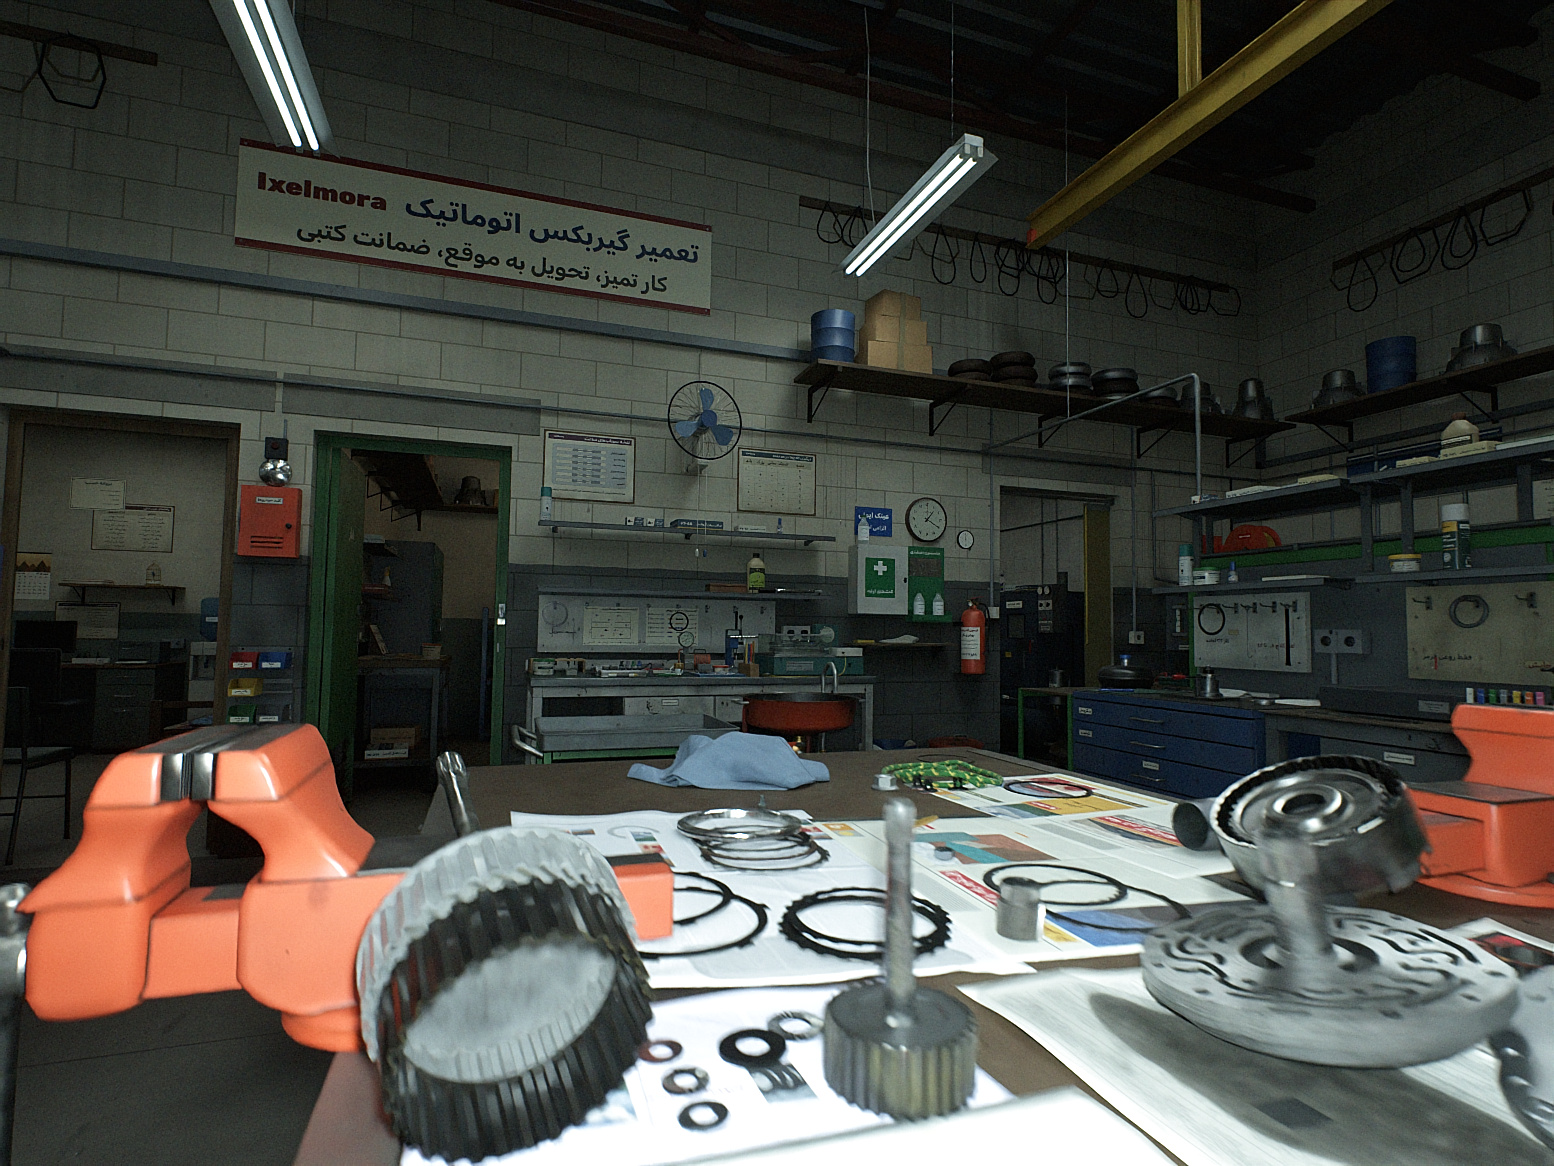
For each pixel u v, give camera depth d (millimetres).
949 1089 424
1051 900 755
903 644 4790
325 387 3949
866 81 4513
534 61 4378
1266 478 5992
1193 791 2714
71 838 4034
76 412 3675
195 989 484
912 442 5051
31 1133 1707
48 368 3582
